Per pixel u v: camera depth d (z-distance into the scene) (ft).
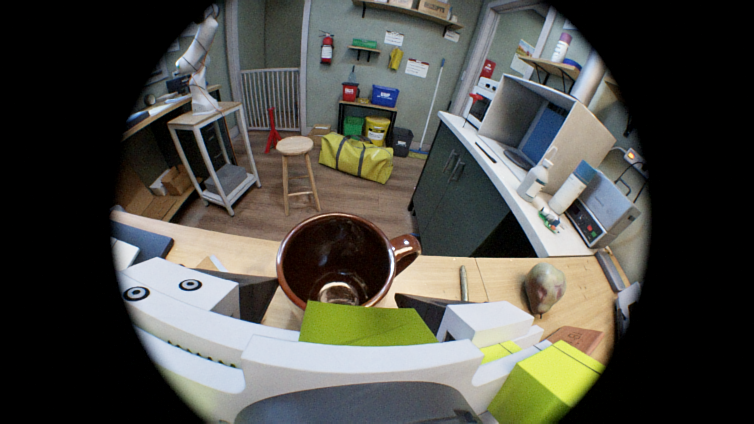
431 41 5.060
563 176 1.653
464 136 2.520
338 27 4.650
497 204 1.874
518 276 0.912
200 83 2.233
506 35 4.441
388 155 5.602
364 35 4.935
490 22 3.758
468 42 4.933
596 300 0.841
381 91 5.786
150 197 2.932
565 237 1.306
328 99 6.699
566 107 1.583
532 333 0.216
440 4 3.622
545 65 1.971
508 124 2.559
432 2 3.597
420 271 0.844
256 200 4.684
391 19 4.508
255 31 5.525
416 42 5.123
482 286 0.835
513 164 2.157
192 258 0.622
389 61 5.685
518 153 2.678
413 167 7.423
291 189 5.247
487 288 0.831
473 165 2.391
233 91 5.754
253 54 6.230
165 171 3.422
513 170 1.990
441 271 0.862
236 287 0.170
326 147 5.991
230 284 0.167
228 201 3.860
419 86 6.396
